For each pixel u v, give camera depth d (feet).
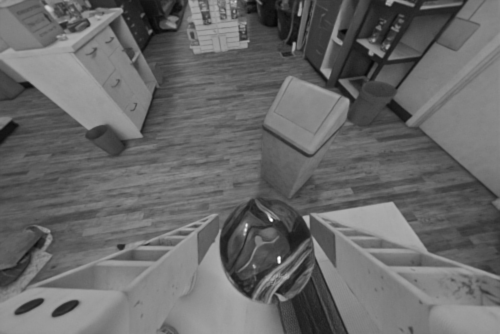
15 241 3.664
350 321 0.812
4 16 3.064
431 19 4.594
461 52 4.106
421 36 4.882
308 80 7.693
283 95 2.670
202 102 7.086
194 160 5.214
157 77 7.903
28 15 3.318
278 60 9.095
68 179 5.033
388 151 5.023
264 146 3.462
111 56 4.847
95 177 5.024
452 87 4.353
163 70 9.111
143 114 6.112
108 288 0.185
